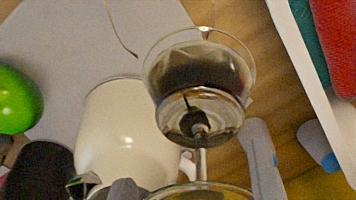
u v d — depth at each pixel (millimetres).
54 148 522
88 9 412
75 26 423
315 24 425
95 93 452
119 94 430
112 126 385
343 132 481
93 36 435
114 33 437
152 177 374
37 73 457
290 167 678
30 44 429
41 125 515
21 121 405
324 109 313
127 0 412
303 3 431
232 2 435
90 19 420
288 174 692
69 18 416
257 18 455
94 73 471
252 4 441
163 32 447
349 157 366
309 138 575
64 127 524
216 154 619
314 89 295
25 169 471
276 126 595
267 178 135
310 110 582
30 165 478
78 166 397
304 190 673
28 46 431
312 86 293
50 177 479
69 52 445
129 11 421
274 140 618
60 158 517
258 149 151
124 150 376
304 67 278
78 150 395
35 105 413
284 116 582
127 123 389
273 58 501
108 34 437
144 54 463
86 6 409
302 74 282
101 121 393
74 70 463
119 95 428
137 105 417
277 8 240
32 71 454
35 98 413
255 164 145
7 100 386
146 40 450
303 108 577
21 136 523
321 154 548
